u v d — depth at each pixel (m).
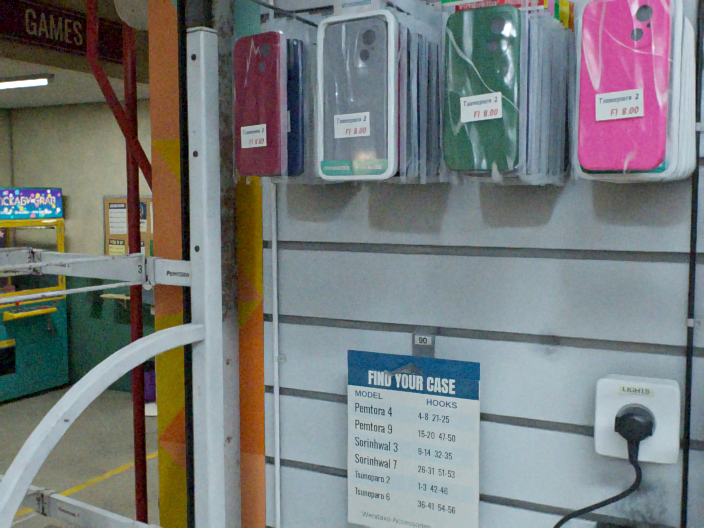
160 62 1.113
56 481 5.127
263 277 1.063
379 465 0.958
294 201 1.032
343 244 1.018
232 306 1.072
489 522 0.943
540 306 0.896
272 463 1.086
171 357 1.144
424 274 0.957
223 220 1.047
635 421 0.792
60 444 5.890
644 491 0.859
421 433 0.929
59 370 7.519
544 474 0.908
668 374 0.839
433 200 0.945
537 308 0.897
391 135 0.728
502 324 0.917
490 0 0.741
